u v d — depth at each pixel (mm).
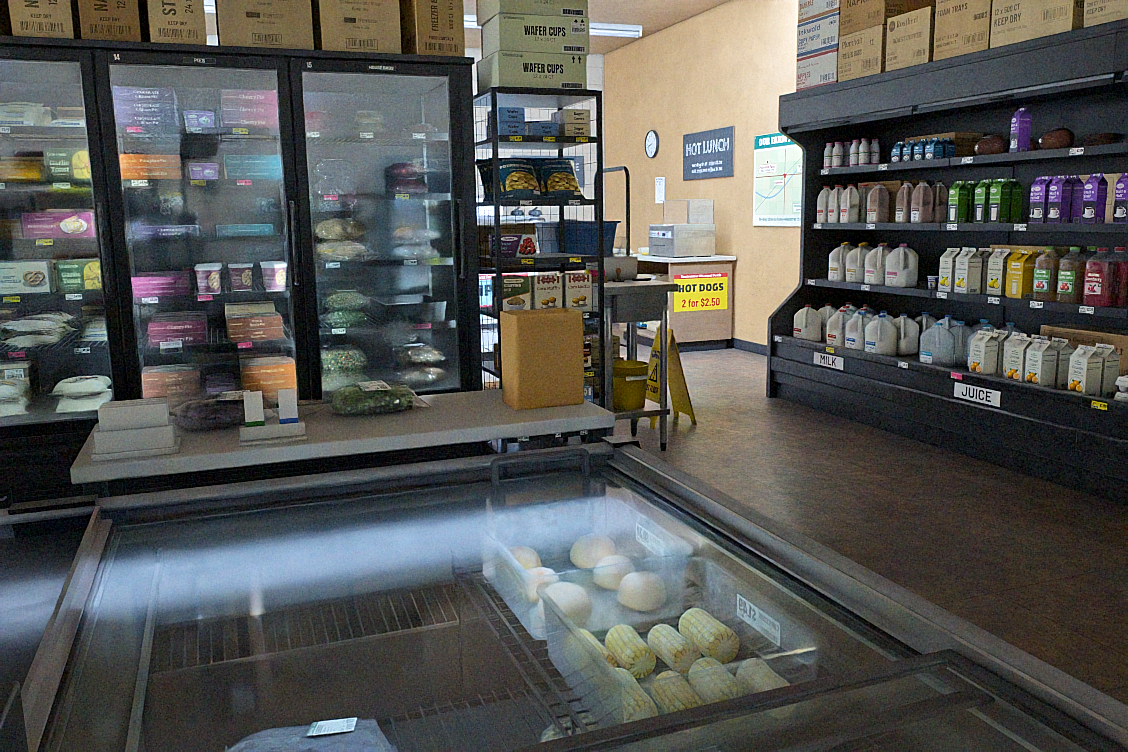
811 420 5709
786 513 3956
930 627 903
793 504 4076
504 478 1533
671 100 9607
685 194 9480
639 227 10558
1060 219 4491
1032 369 4489
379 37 4264
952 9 4700
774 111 7895
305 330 4303
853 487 4312
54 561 1226
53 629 933
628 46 10464
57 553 1255
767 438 5274
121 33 3880
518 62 4331
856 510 3980
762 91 8040
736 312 8724
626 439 1623
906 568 3327
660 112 9858
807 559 1089
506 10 4269
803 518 3888
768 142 7991
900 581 3211
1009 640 2759
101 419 1579
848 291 6517
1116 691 2459
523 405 1933
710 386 6887
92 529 1240
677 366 5600
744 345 8629
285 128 4083
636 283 4888
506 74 4319
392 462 4597
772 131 7945
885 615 964
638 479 1490
